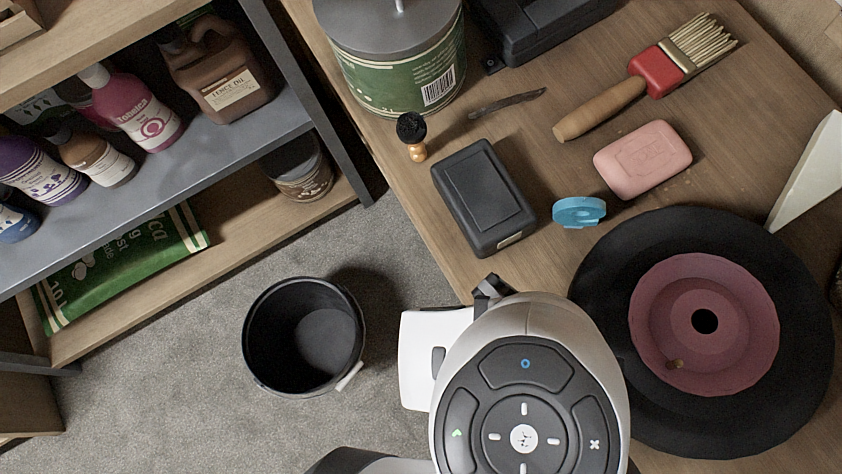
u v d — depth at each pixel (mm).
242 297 1610
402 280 1580
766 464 562
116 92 1006
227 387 1539
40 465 1526
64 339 1497
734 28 706
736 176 650
